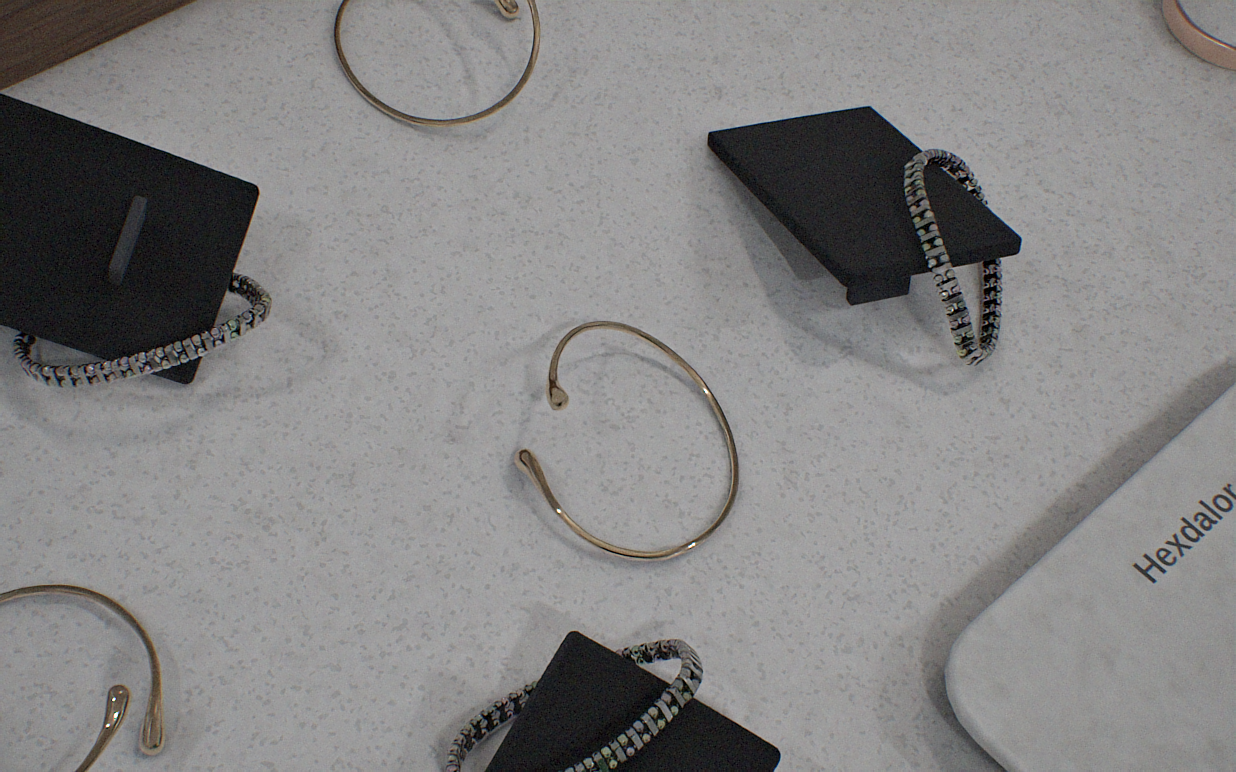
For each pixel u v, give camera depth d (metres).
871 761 0.473
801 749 0.472
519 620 0.480
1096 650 0.480
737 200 0.569
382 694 0.463
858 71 0.607
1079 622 0.483
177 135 0.550
